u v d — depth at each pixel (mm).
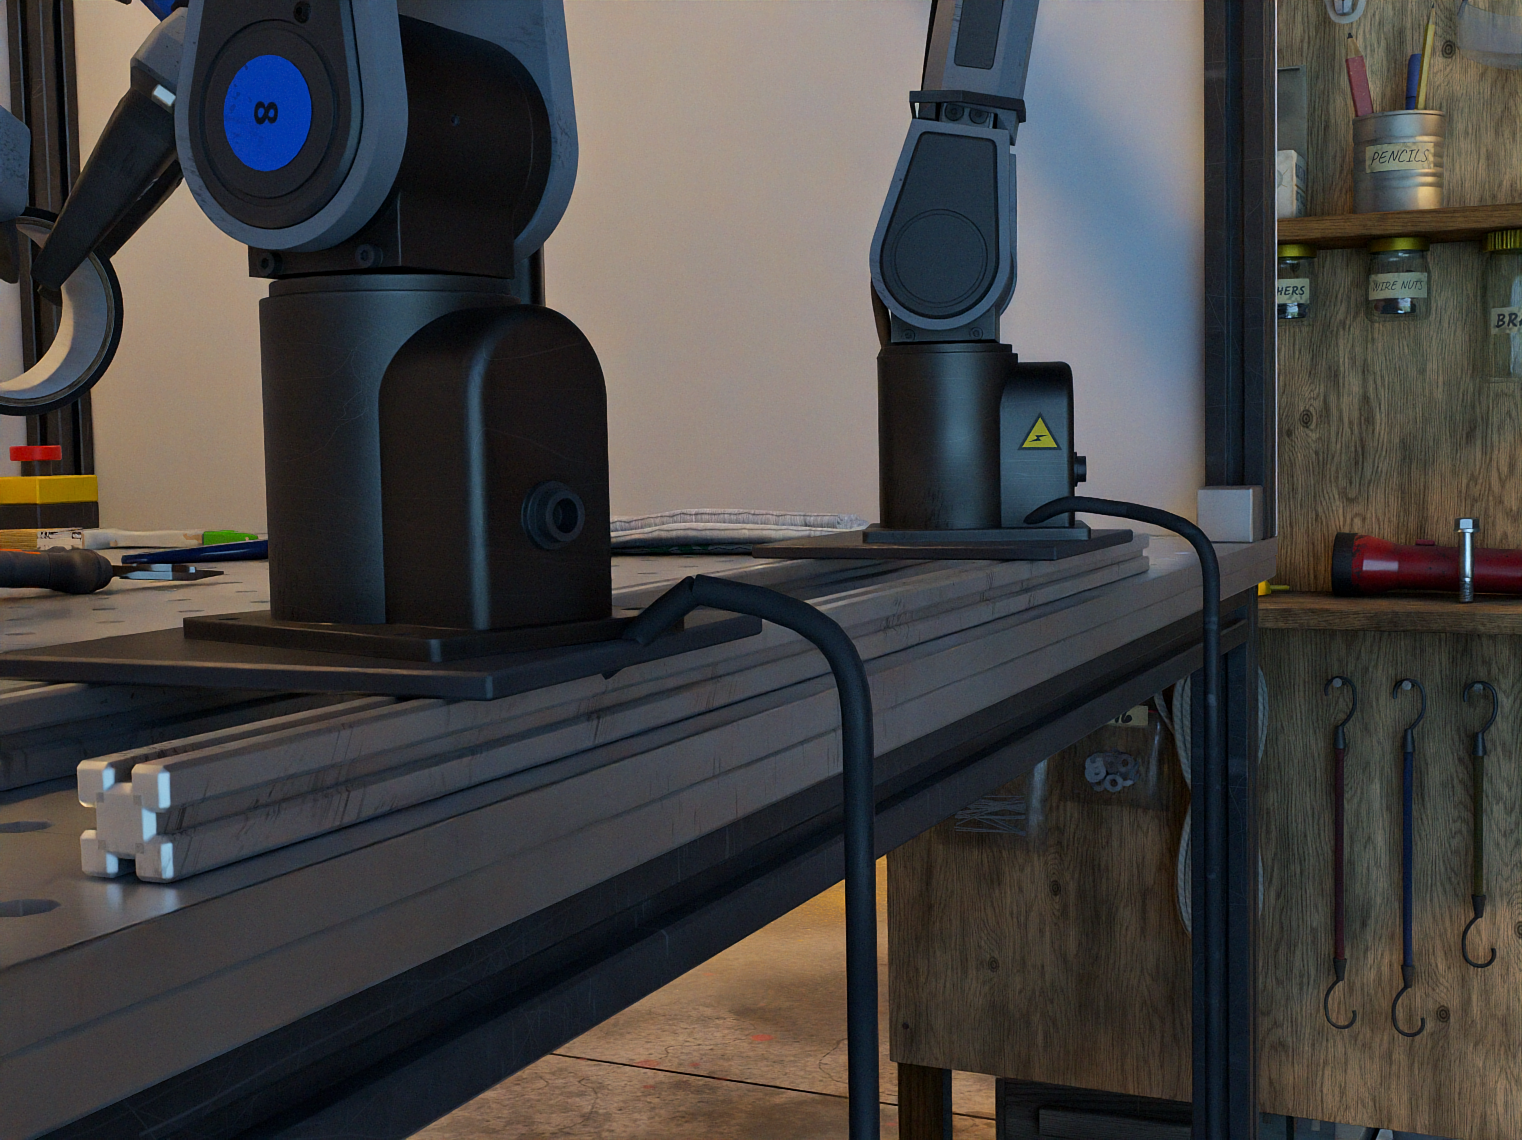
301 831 353
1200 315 1303
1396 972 1759
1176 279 1308
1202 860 1281
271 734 354
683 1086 2821
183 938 305
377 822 373
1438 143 1619
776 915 550
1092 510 844
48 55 1651
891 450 860
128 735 448
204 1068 327
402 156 435
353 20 426
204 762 329
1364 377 1733
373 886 352
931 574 727
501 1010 421
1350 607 1597
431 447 435
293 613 458
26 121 1662
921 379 845
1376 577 1675
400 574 445
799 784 539
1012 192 893
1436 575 1658
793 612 440
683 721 499
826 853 585
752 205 1431
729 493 1456
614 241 1480
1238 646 1261
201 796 328
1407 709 1737
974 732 719
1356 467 1742
